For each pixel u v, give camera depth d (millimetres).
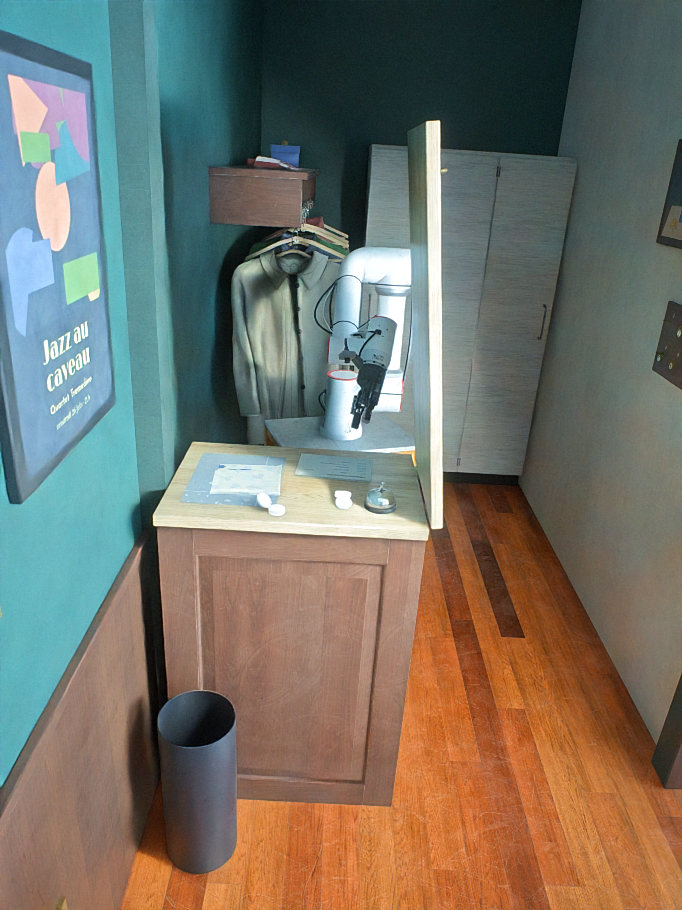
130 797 1791
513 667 2690
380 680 1866
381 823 2015
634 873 1904
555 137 3798
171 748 1656
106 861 1601
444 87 3703
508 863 1916
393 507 1711
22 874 1126
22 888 1128
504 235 3577
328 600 1760
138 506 1772
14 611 1082
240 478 1828
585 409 3215
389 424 2494
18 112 950
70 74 1119
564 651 2798
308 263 2623
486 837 1989
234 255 3129
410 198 1679
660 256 2530
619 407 2831
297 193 2445
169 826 1799
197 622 1794
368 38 3611
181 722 1840
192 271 2259
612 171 3027
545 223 3550
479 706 2483
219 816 1773
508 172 3451
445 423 4013
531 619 2988
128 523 1690
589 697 2556
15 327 985
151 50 1407
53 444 1148
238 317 2658
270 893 1799
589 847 1974
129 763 1766
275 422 2447
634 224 2771
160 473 1748
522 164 3434
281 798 2060
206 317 2548
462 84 3696
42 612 1193
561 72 3665
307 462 1947
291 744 1969
